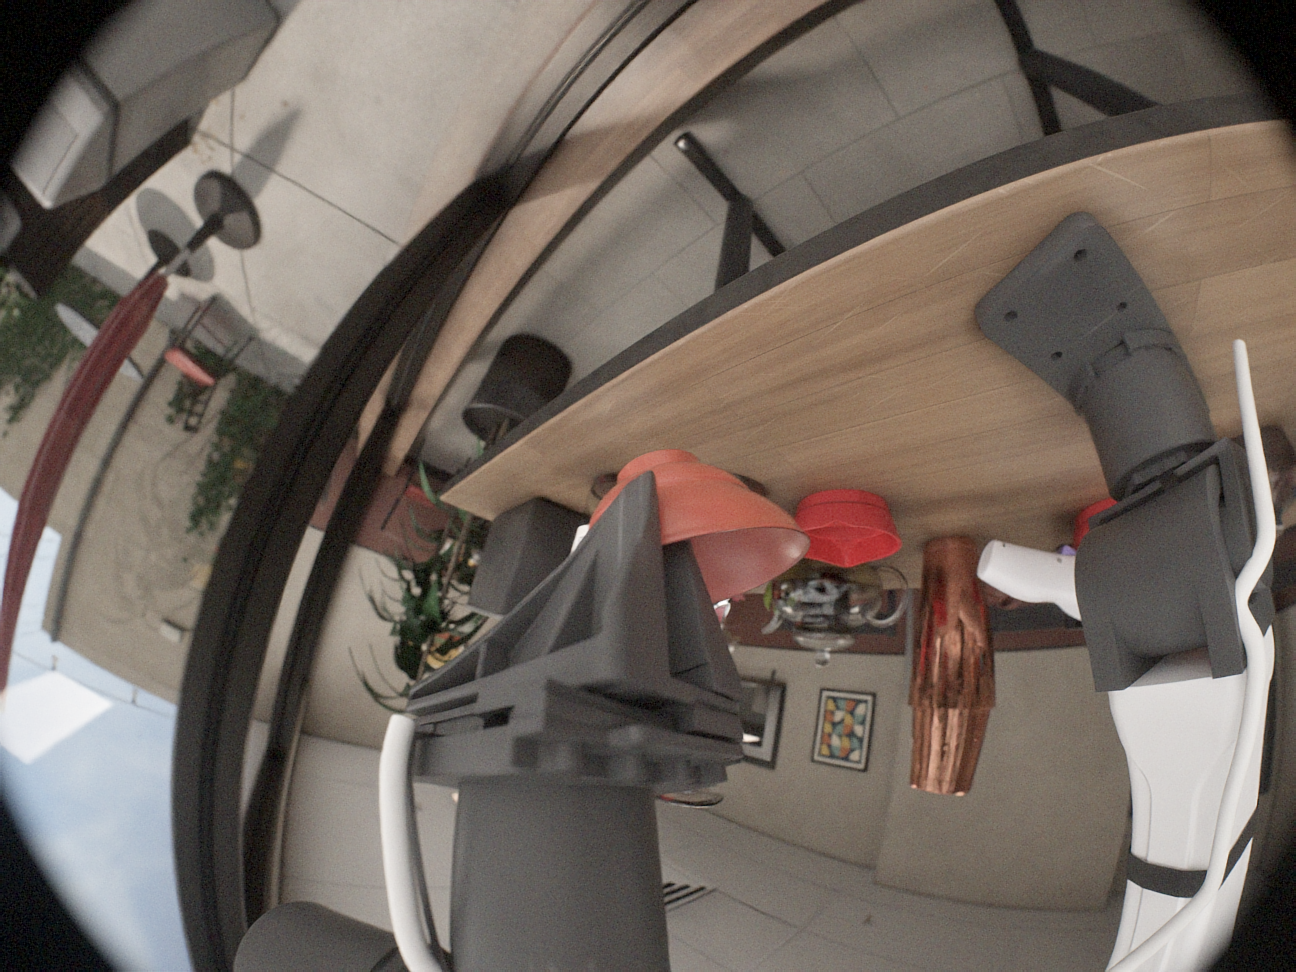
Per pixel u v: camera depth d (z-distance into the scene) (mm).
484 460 416
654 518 122
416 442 3050
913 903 1395
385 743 73
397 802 64
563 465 366
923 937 1035
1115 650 81
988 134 552
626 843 69
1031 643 1815
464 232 668
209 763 240
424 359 1399
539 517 448
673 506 138
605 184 972
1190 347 82
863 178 799
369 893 957
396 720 78
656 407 253
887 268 129
